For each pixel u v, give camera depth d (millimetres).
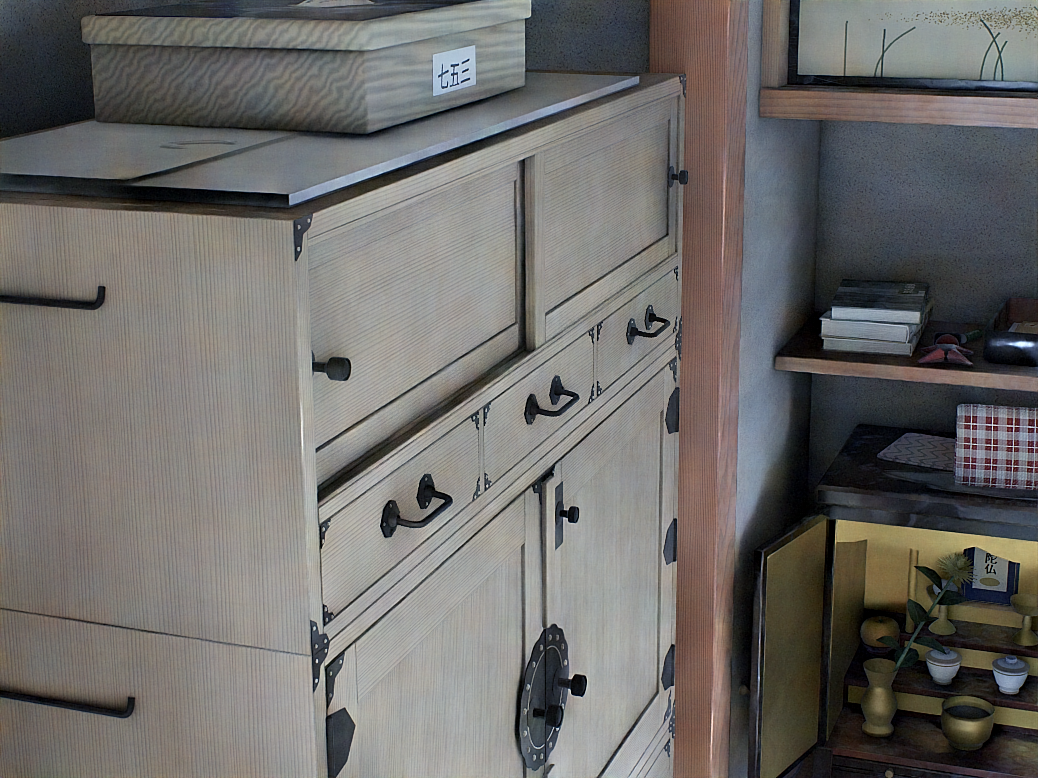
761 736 2606
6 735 1528
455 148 1638
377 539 1496
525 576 1856
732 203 2375
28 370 1422
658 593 2373
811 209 2875
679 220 2295
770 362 2685
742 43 2349
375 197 1433
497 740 1831
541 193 1809
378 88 1638
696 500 2458
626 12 2333
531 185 1789
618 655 2222
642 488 2257
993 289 2861
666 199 2253
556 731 1996
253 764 1444
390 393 1550
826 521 2686
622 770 2271
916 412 2956
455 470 1646
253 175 1438
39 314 1404
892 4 2421
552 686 1968
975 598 2972
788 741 2688
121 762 1491
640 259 2158
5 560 1479
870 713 2816
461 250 1673
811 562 2660
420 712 1629
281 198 1380
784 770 2694
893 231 2893
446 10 1753
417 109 1723
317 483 1425
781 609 2596
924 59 2425
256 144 1585
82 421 1416
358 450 1492
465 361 1699
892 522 2683
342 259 1439
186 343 1364
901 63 2437
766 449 2713
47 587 1471
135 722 1475
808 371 2687
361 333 1484
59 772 1518
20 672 1504
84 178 1410
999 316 2745
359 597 1472
